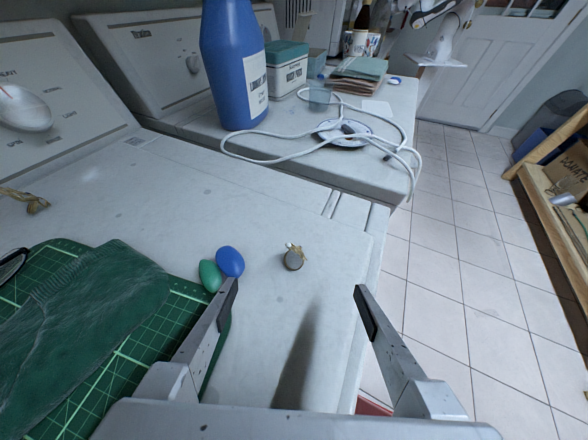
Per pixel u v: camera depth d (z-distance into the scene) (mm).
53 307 136
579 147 1286
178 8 438
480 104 2131
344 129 384
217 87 333
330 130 394
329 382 127
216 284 157
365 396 788
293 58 476
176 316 149
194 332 83
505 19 1664
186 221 215
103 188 248
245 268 179
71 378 111
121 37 354
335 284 170
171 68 437
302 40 675
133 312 135
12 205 228
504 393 794
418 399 61
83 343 119
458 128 2355
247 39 302
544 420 742
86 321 129
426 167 1823
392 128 415
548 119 1763
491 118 2157
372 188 301
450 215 1434
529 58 1754
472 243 1275
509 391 798
